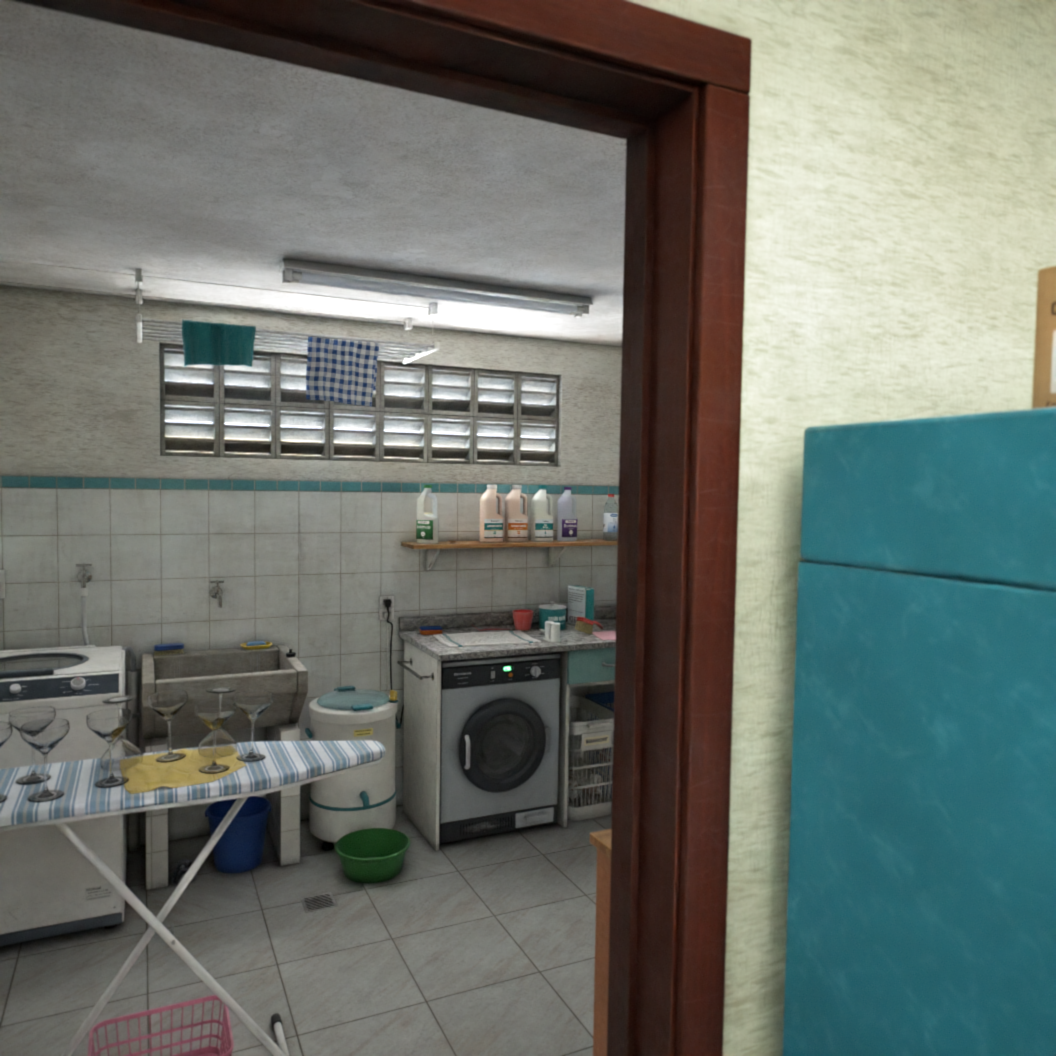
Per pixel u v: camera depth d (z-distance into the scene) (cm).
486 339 432.5
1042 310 86.6
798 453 105.2
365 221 250.0
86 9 80.9
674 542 99.9
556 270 303.2
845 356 107.7
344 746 241.1
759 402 102.1
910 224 111.4
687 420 97.7
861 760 90.8
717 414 97.6
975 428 78.1
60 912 293.6
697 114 96.0
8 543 345.8
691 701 98.3
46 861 290.9
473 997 266.8
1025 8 118.8
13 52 154.1
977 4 114.6
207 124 183.8
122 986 269.7
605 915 154.4
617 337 437.2
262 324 384.8
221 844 346.2
